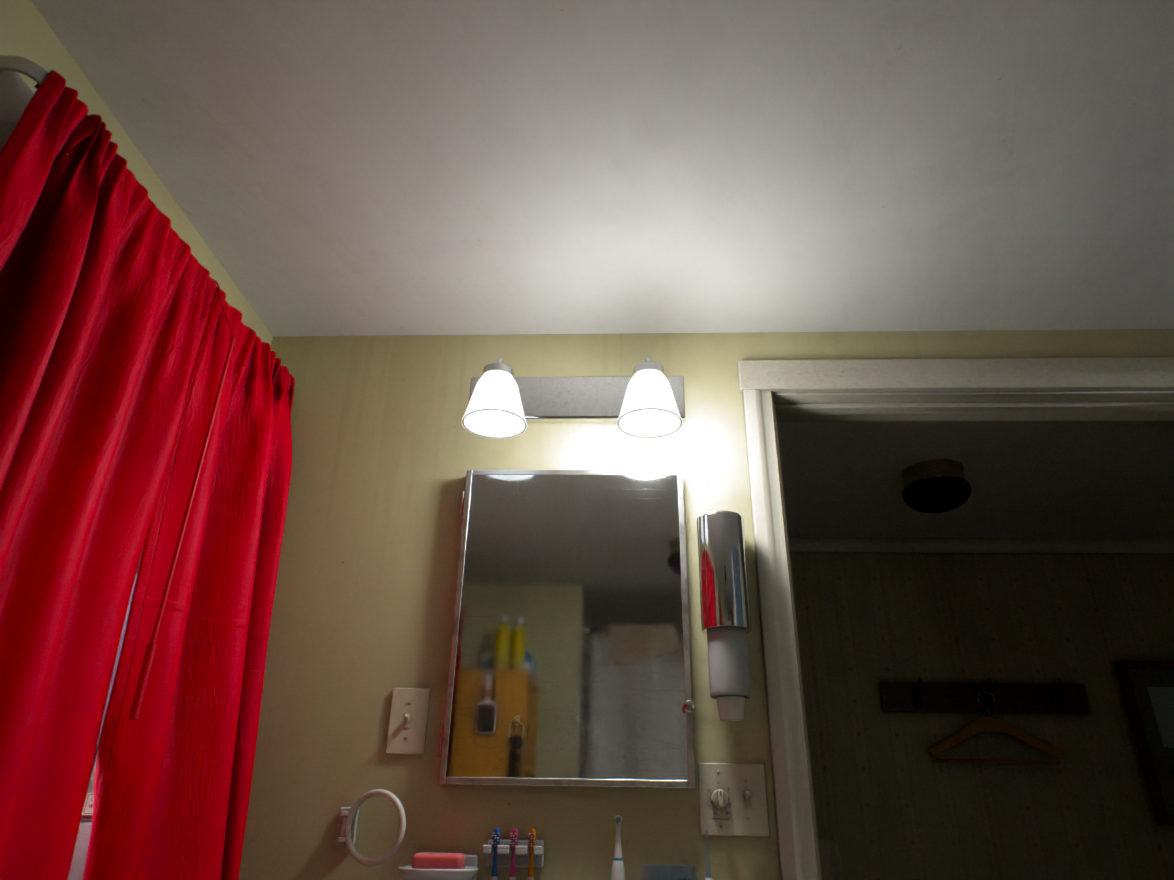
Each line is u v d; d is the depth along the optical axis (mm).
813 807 1366
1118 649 2789
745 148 1272
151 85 1181
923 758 2661
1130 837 2535
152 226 1198
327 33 1098
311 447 1668
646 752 1357
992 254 1498
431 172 1331
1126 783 2603
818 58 1121
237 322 1446
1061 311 1659
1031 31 1077
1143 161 1283
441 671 1455
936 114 1205
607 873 1302
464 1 1051
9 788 853
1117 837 2537
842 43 1099
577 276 1579
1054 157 1279
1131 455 2291
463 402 1700
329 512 1602
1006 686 2733
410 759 1391
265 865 1327
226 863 1227
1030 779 2620
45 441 930
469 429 1546
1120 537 2934
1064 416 1744
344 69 1150
